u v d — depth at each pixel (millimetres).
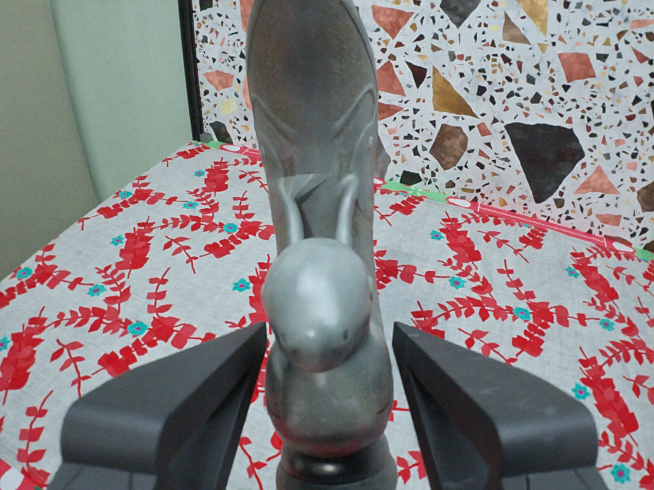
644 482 351
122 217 659
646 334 511
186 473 96
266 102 132
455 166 725
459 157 712
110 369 439
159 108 939
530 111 622
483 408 73
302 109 127
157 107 939
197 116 846
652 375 457
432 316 529
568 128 612
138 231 633
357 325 98
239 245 620
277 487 146
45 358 440
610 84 549
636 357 480
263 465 371
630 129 571
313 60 117
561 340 503
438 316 530
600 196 650
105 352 456
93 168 1153
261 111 137
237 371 110
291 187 140
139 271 565
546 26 542
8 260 968
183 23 733
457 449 102
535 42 561
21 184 955
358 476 135
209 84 811
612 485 352
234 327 500
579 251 650
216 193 726
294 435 122
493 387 82
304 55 115
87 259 576
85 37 892
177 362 96
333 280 98
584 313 541
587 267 619
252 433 396
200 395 84
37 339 459
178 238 625
